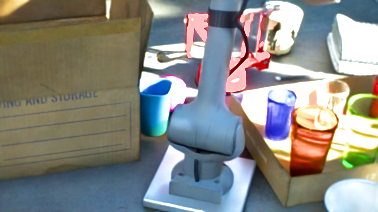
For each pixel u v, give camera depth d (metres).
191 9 3.452
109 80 1.074
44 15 1.280
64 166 1.149
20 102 1.055
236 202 1.081
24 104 1.059
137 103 1.118
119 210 1.080
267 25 1.398
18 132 1.085
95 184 1.133
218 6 0.993
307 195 1.094
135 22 1.006
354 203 1.082
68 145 1.126
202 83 1.034
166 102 1.205
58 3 1.278
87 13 1.302
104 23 0.991
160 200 1.079
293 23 1.474
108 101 1.099
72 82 1.055
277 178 1.106
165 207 1.077
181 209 1.069
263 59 1.418
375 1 3.633
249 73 1.462
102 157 1.161
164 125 1.242
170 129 1.054
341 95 1.356
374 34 1.497
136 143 1.164
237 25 0.990
